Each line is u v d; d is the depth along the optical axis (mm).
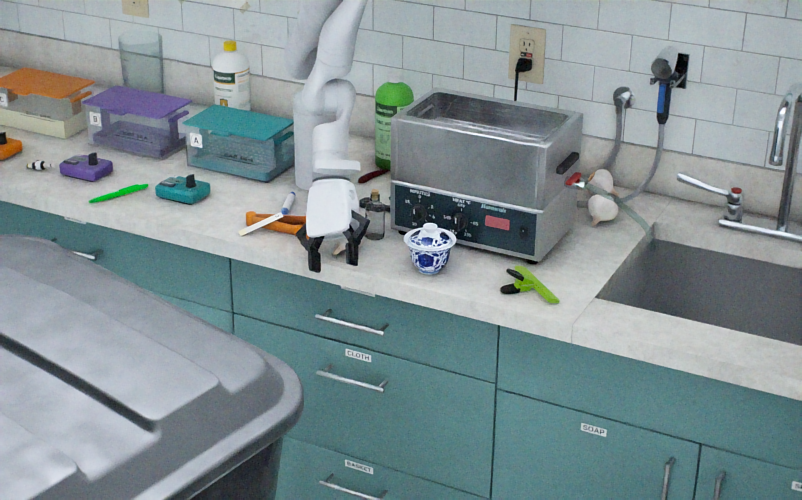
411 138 2638
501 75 3001
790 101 2479
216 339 1835
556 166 2581
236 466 1710
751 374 2300
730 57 2742
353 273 2615
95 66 3532
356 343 2730
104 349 1769
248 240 2732
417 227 2715
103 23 3475
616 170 2951
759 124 2770
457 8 2986
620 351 2403
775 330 2787
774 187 2798
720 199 2865
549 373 2538
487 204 2616
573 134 2632
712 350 2348
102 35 3493
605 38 2852
